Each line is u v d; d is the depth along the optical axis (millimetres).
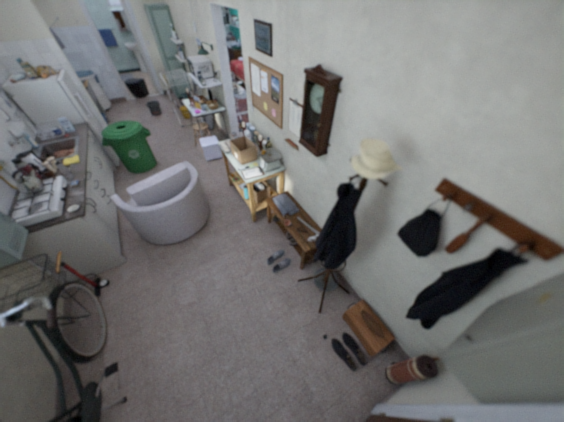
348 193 1324
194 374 1891
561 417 595
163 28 4971
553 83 707
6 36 2761
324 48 1469
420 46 987
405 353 1931
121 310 2245
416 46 1001
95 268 2445
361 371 1914
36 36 2878
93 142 3233
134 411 1728
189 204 2546
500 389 781
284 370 1915
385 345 1895
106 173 3223
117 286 2418
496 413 772
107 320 2180
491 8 762
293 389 1828
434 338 1577
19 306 1278
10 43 2810
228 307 2274
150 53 5593
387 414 1487
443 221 1196
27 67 2713
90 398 1531
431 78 996
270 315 2224
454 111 967
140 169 3725
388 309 1927
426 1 910
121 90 5775
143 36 5327
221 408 1744
